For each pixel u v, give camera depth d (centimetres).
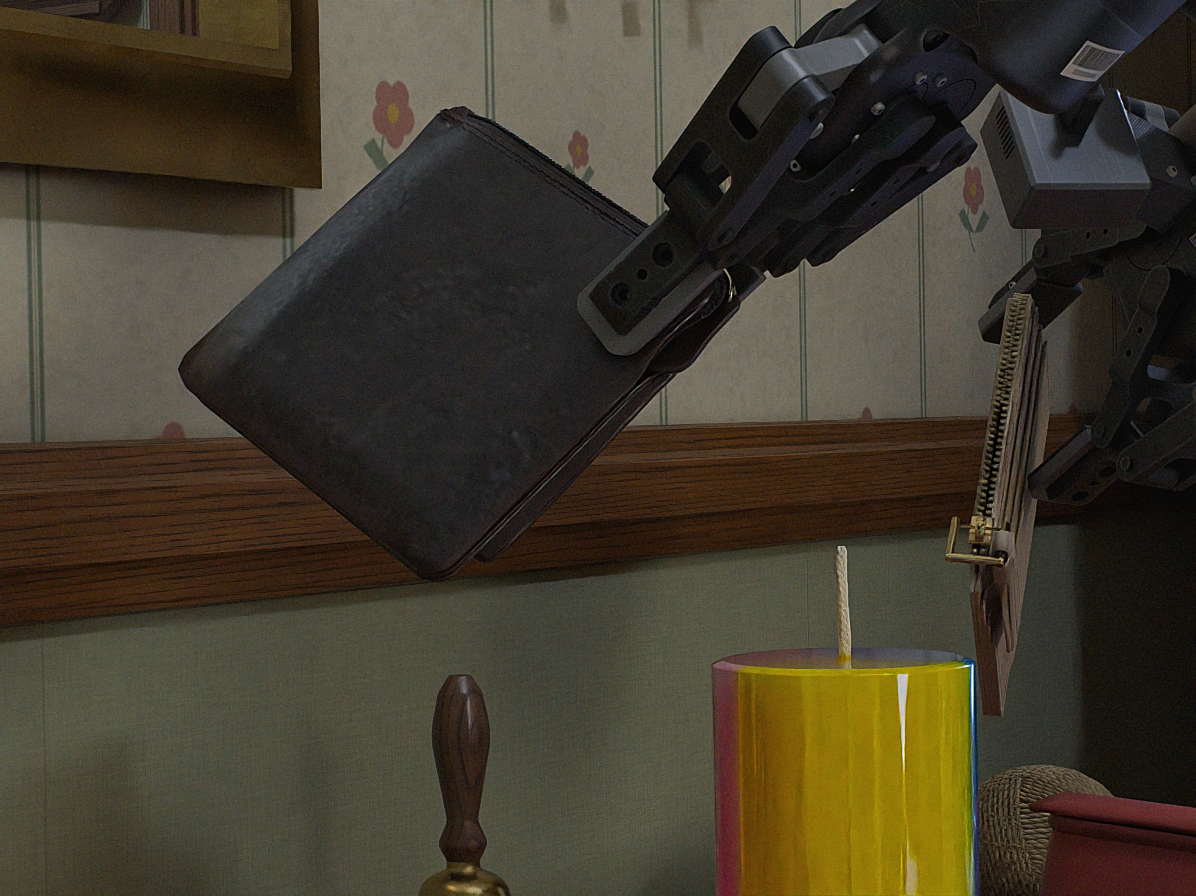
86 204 94.2
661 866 125.1
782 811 71.2
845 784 70.7
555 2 118.4
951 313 150.8
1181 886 90.2
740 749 72.2
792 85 68.7
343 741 105.8
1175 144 91.8
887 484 141.1
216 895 99.6
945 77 73.0
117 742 95.3
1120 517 170.7
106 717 94.8
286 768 102.9
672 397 126.3
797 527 134.3
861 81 70.5
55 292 92.9
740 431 130.1
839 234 78.8
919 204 147.6
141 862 96.3
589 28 120.6
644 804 124.0
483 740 97.5
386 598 108.1
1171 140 91.7
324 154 105.1
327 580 103.8
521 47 116.2
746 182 70.5
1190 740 180.3
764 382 133.4
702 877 128.2
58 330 93.0
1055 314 103.4
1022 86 70.9
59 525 91.0
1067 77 71.2
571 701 119.1
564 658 118.6
